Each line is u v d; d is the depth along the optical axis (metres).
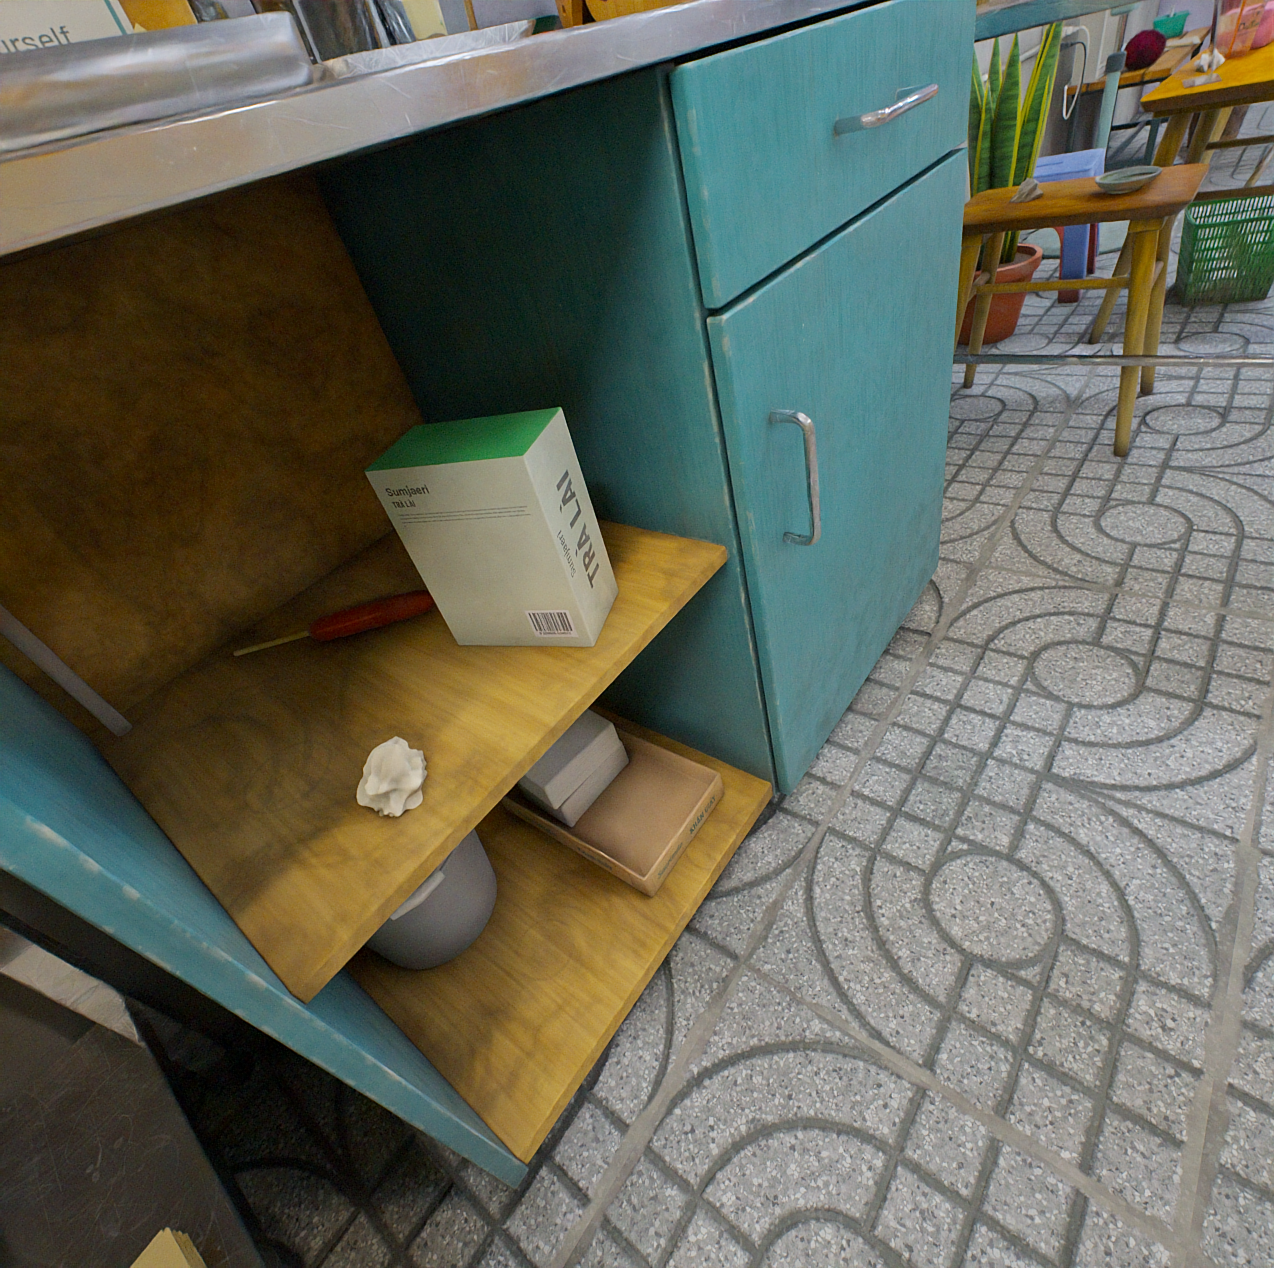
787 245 0.502
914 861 0.788
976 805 0.823
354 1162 0.686
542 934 0.736
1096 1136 0.571
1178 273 1.778
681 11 0.368
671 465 0.575
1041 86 1.514
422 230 0.581
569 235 0.490
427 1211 0.640
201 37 0.224
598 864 0.778
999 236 1.381
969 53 0.663
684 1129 0.642
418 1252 0.618
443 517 0.478
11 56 0.193
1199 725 0.834
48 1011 0.666
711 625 0.686
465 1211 0.633
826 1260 0.552
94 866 0.265
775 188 0.471
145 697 0.630
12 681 0.506
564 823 0.837
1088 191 1.207
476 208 0.528
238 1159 0.713
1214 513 1.117
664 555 0.608
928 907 0.745
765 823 0.872
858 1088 0.635
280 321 0.637
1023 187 1.248
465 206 0.534
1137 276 1.144
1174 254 2.004
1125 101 3.319
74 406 0.538
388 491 0.475
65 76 0.202
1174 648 0.931
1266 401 1.324
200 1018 0.793
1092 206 1.134
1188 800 0.767
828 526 0.693
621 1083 0.684
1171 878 0.710
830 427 0.635
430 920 0.675
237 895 0.425
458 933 0.719
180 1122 0.561
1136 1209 0.533
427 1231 0.628
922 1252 0.542
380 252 0.635
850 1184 0.584
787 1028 0.687
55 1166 0.558
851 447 0.686
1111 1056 0.609
